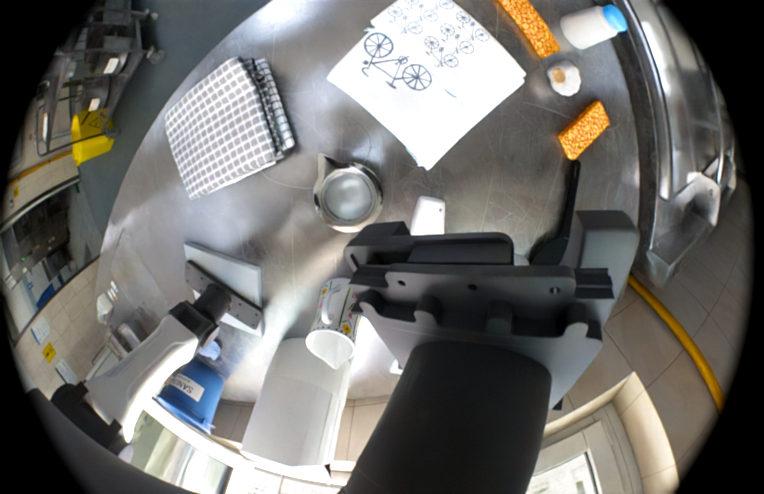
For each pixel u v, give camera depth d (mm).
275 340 464
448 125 240
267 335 458
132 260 402
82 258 1762
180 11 503
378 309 71
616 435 250
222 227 336
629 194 247
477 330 53
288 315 420
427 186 290
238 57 156
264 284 387
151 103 838
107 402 70
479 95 215
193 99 175
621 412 286
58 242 1137
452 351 58
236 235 342
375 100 233
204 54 741
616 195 255
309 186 299
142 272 418
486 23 173
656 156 180
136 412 105
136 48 428
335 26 192
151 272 412
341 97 241
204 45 708
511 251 50
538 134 239
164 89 807
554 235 306
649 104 138
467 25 169
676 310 244
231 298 380
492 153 261
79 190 1117
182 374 513
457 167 275
